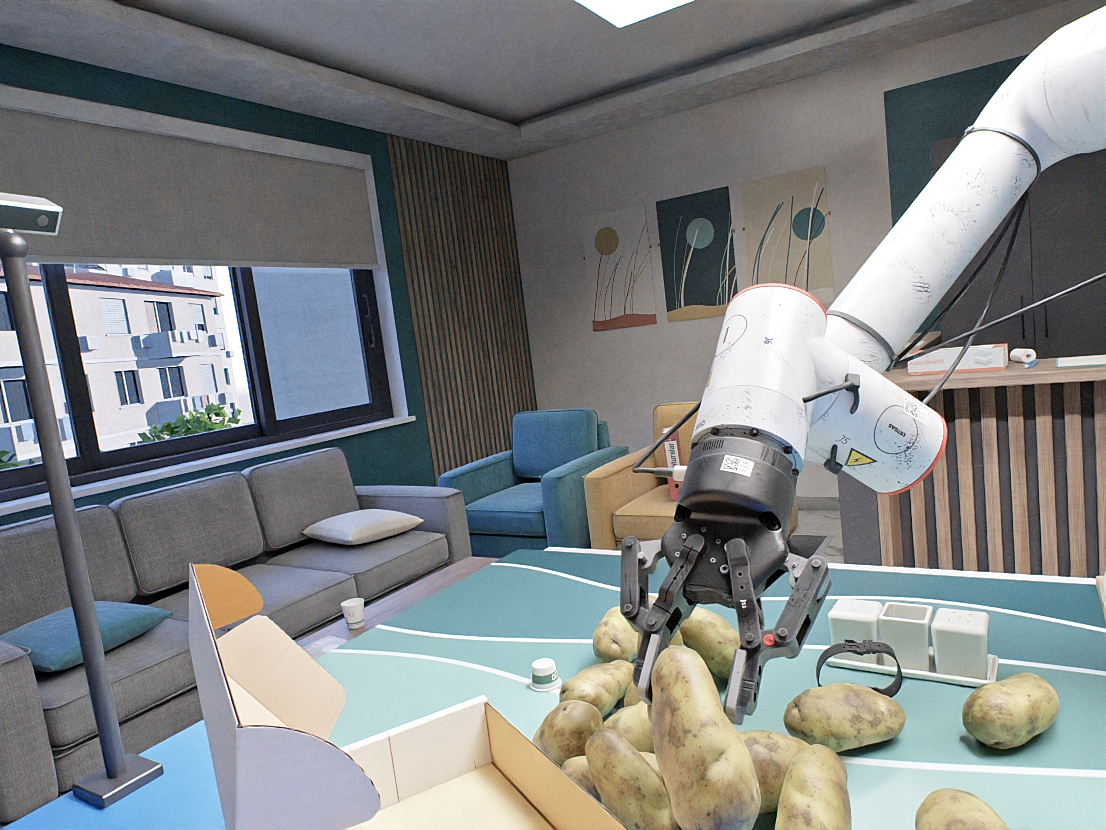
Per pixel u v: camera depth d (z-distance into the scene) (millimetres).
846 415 546
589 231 5178
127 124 3129
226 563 3077
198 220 3437
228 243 3563
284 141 3799
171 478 3230
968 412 2000
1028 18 3700
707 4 3507
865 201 4227
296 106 3781
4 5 2488
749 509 467
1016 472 1963
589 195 5141
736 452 483
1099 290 3359
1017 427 1945
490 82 4198
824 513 4542
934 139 3998
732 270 4689
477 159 5153
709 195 4689
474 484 4059
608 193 5063
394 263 4431
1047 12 3657
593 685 734
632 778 518
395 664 947
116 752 729
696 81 4207
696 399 4969
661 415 3818
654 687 425
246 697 562
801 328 540
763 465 477
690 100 4493
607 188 5060
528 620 1042
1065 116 645
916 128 4034
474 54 3769
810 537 4087
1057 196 3384
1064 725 649
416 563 3238
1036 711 614
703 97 4464
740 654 426
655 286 4992
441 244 4787
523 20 3439
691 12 3576
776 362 519
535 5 3300
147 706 2251
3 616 2399
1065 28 651
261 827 298
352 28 3309
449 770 673
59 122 2952
